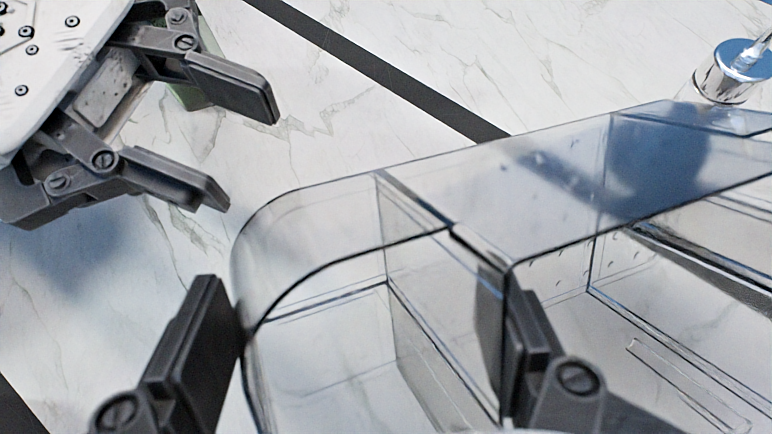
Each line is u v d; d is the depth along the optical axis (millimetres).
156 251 328
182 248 328
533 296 122
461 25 398
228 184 347
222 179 350
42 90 169
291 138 361
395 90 373
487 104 361
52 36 176
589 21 390
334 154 352
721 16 382
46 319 313
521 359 100
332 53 395
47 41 175
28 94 168
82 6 182
